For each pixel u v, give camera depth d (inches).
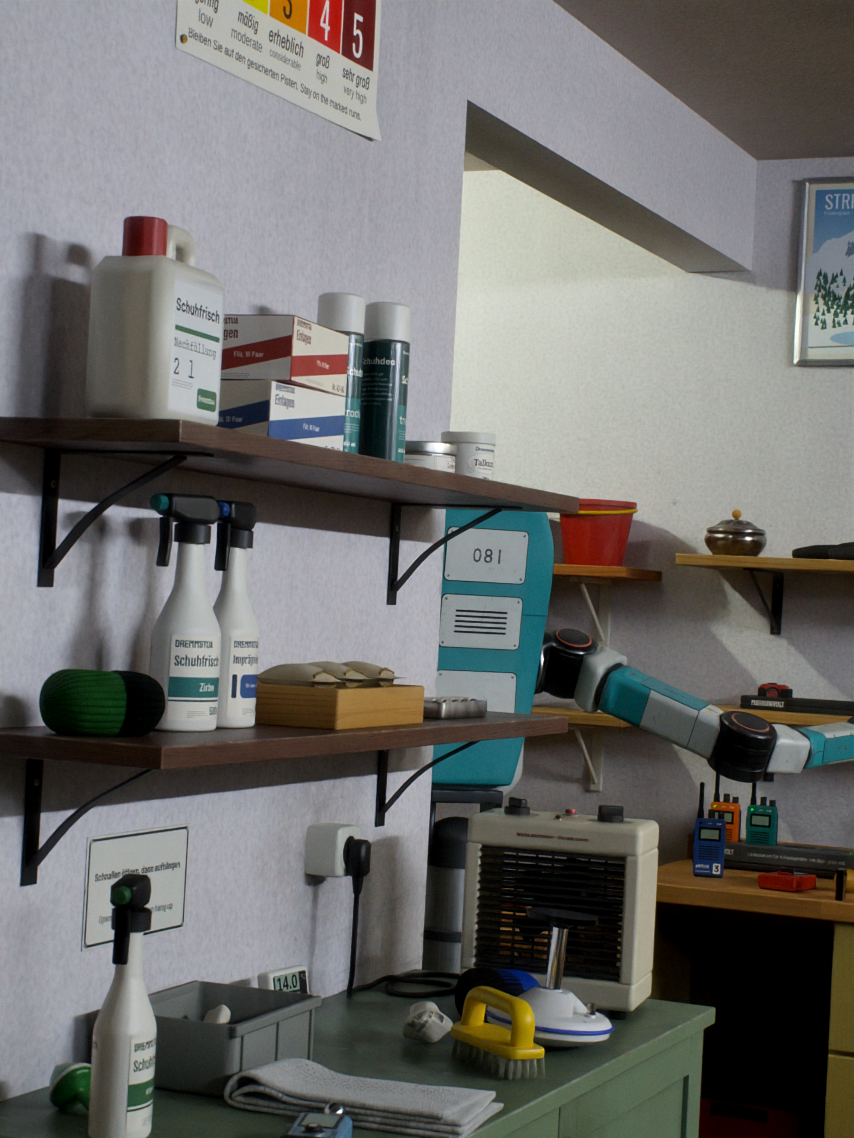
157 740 80.12
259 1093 85.12
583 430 180.54
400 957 117.59
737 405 175.18
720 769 140.77
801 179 173.77
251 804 101.44
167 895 94.63
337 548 108.63
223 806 99.00
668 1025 106.27
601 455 179.79
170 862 94.75
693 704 142.43
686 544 176.46
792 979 170.92
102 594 89.02
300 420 91.02
